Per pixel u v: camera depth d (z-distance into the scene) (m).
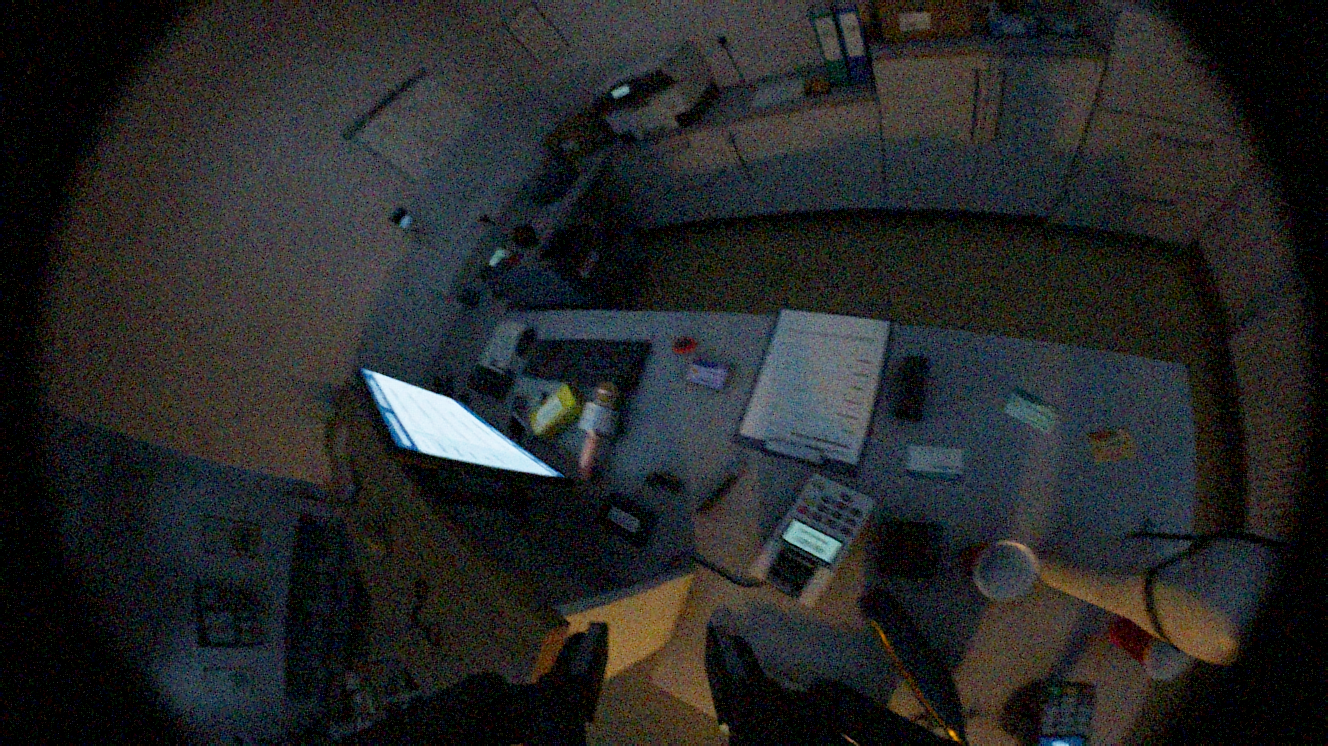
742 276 1.683
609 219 2.101
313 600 1.967
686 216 1.874
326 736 1.432
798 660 0.385
